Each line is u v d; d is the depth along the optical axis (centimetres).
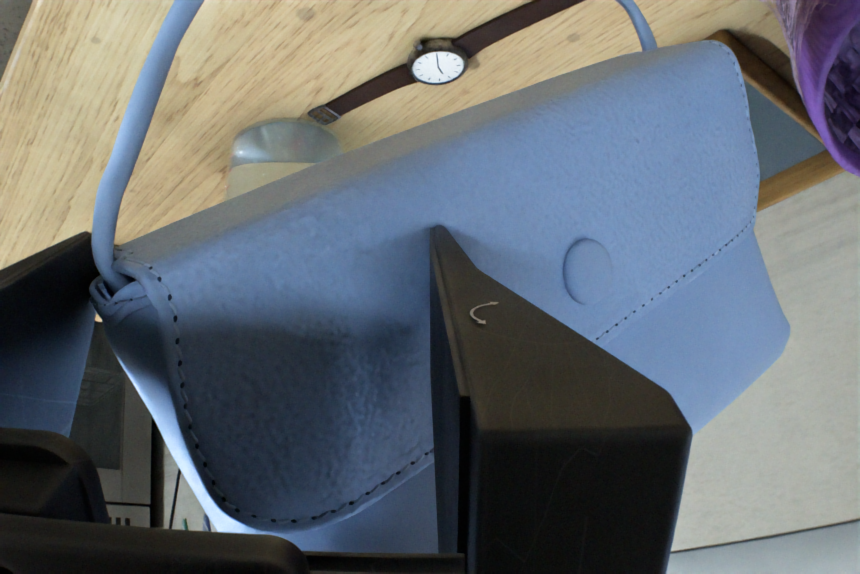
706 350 19.3
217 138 48.8
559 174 15.9
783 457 59.0
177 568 5.0
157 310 11.4
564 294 16.1
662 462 6.7
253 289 12.2
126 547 5.1
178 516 155.2
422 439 14.2
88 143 47.6
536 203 15.5
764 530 58.9
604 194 16.7
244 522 12.5
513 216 15.2
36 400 11.9
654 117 17.7
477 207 14.7
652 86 17.9
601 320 16.8
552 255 15.8
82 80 41.4
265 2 37.3
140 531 5.2
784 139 51.6
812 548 60.7
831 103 38.0
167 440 14.3
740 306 20.3
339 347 13.0
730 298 20.0
